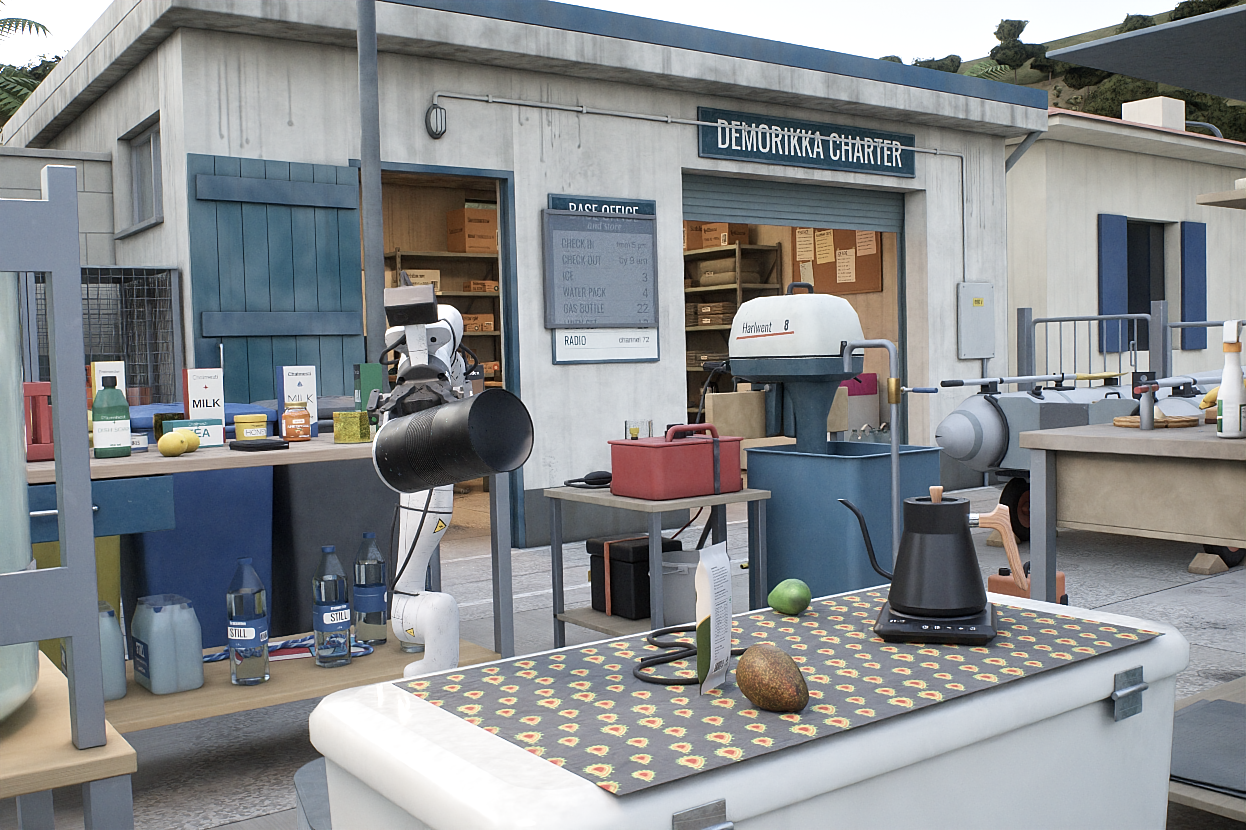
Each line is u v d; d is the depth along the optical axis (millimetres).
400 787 1334
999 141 8853
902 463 3966
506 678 1629
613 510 6899
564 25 6253
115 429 2753
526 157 6492
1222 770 2366
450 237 10746
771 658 1436
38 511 2460
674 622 3902
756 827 1317
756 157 7433
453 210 10680
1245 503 2205
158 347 5976
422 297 1583
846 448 4450
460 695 1552
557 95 6594
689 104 7134
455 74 6225
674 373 7131
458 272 10955
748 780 1289
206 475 3767
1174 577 5237
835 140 7828
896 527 3796
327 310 5815
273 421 3887
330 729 1506
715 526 4260
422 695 1555
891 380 3766
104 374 2997
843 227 8296
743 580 5476
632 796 1211
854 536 3859
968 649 1714
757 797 1294
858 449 4401
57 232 994
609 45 6423
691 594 3860
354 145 5915
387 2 5674
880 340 3807
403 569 2056
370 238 4591
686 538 6760
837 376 4157
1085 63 2427
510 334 6498
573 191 6675
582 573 5760
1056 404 5615
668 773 1242
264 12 5327
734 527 7132
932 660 1660
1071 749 1666
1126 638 1746
